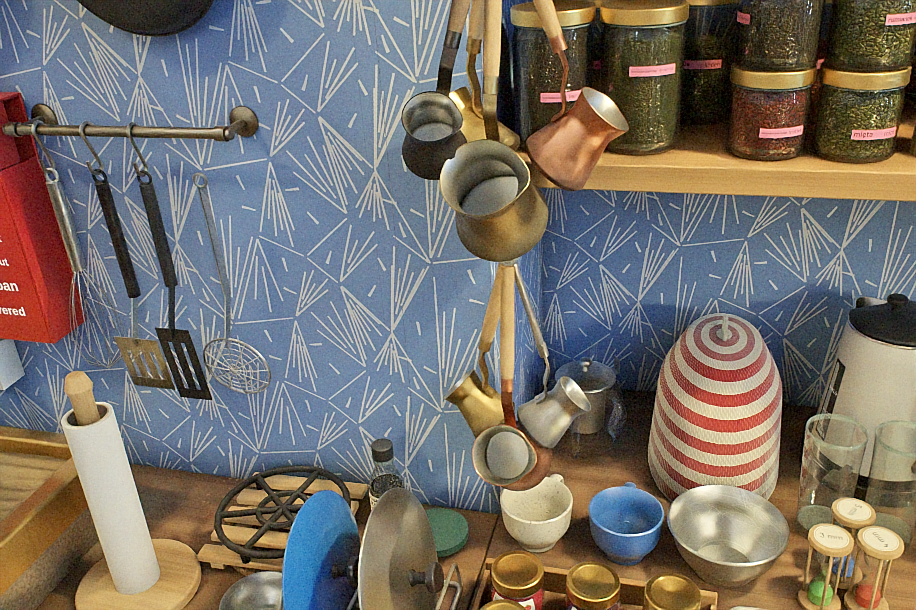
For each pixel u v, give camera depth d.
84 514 1.014
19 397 1.209
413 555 0.863
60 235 1.048
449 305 0.951
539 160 0.755
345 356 1.022
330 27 0.839
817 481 1.090
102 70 0.929
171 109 0.929
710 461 1.007
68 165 1.000
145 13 0.829
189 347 1.000
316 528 0.858
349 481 1.115
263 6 0.847
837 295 1.158
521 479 0.902
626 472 1.127
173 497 1.131
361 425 1.066
